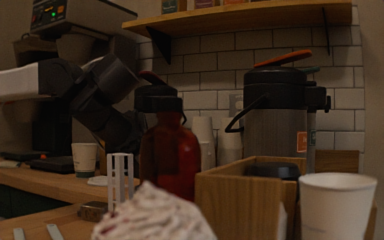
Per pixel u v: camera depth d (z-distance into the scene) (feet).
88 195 2.670
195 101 4.483
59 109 5.033
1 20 4.749
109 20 4.193
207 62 4.402
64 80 1.638
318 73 3.748
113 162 1.901
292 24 3.856
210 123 3.612
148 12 4.833
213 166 3.596
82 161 3.310
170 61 4.645
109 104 1.802
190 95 4.517
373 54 3.426
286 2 3.202
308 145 3.117
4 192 3.413
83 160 3.310
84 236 1.606
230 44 4.257
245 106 2.570
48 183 2.980
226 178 1.075
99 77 1.695
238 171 1.462
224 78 4.296
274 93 2.373
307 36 3.797
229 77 4.265
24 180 3.111
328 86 3.696
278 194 0.997
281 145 2.375
